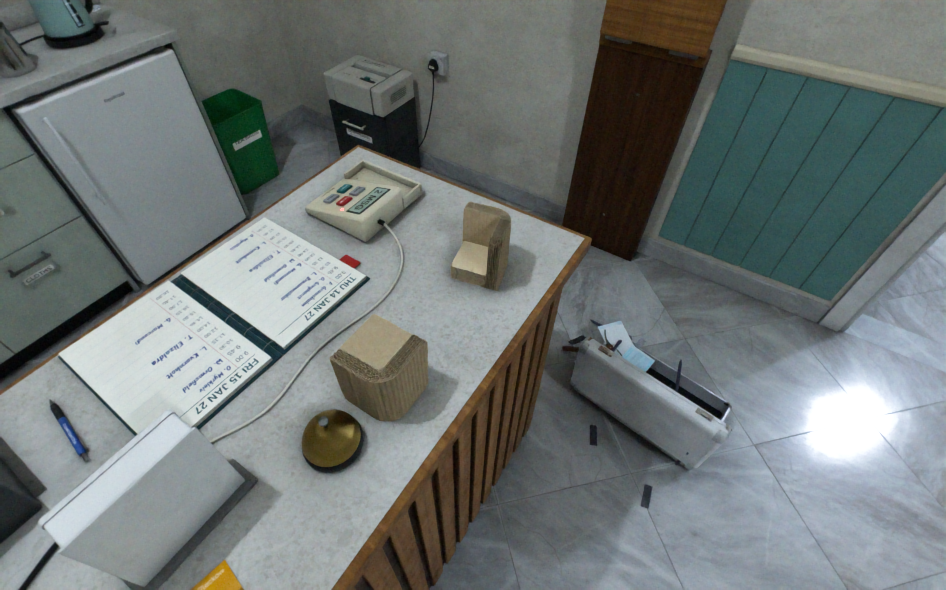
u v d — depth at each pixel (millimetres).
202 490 578
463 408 719
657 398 1360
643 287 2109
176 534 571
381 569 757
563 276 897
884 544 1429
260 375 758
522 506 1504
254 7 2501
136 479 487
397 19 2204
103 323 830
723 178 1820
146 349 779
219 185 2165
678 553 1415
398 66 2378
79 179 1686
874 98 1421
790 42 1454
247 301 846
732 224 1915
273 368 766
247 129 2376
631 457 1606
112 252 2028
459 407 719
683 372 1822
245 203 2515
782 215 1784
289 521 615
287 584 568
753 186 1777
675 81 1618
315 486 643
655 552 1417
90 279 1894
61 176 1692
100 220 1803
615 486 1543
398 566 889
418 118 2525
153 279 2085
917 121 1400
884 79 1375
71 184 1678
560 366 1843
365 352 648
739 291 2081
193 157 2006
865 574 1377
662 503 1508
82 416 713
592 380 1550
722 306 2035
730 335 1935
